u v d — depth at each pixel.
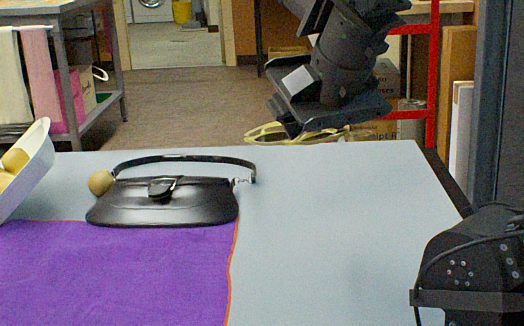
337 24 0.559
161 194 1.013
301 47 5.692
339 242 0.931
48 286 0.840
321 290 0.808
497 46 2.032
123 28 5.823
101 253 0.908
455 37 2.207
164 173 1.242
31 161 0.995
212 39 7.548
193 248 0.933
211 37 7.705
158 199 1.024
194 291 0.818
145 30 8.602
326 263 0.874
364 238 0.939
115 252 0.910
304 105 0.606
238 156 1.318
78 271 0.883
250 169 1.241
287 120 0.630
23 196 1.022
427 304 0.540
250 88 5.013
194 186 1.058
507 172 2.142
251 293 0.809
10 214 1.086
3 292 0.829
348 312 0.759
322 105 0.614
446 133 2.332
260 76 5.376
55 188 1.193
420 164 1.223
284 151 1.335
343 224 0.988
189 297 0.805
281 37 5.837
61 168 1.299
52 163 1.033
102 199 1.063
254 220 1.017
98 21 5.630
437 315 0.744
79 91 3.430
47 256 0.904
